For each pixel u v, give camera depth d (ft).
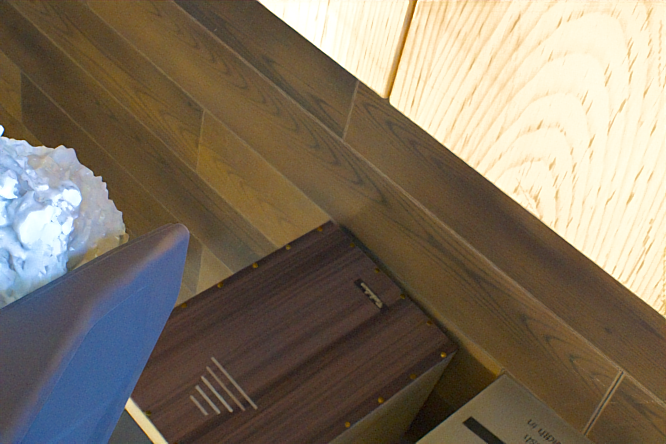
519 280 5.019
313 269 5.559
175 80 6.451
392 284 5.628
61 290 0.419
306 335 5.281
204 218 6.864
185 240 0.495
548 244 4.792
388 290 5.595
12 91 8.154
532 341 5.124
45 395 0.366
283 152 5.956
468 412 5.149
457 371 5.631
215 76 6.132
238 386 4.998
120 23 6.639
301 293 5.440
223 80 6.091
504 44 1.059
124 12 6.554
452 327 5.513
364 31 1.196
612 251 1.067
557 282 4.847
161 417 4.798
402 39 1.162
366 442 5.530
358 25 1.199
